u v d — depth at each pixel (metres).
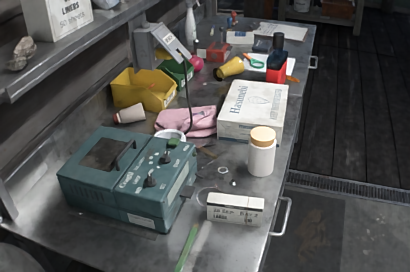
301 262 1.744
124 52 1.432
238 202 0.829
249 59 1.597
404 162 2.331
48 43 0.744
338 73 3.443
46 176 1.009
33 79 0.594
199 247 0.807
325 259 1.748
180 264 0.761
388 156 2.391
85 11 0.814
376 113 2.845
